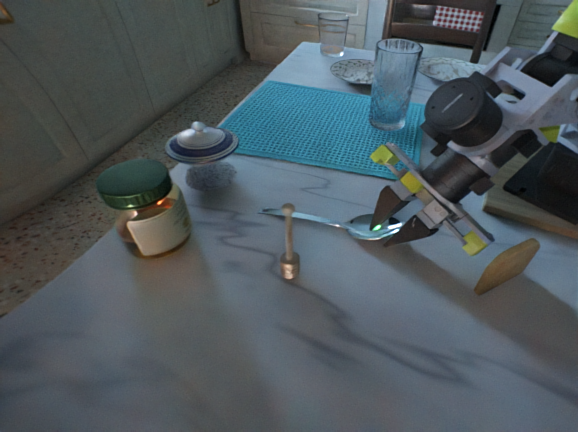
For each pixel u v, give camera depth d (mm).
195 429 272
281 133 599
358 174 528
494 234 450
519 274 403
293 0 2361
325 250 410
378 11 2300
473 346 333
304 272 385
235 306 348
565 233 452
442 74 850
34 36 1259
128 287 357
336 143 587
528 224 467
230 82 2441
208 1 2121
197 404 283
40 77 1277
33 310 339
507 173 533
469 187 375
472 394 300
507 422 289
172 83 1950
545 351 334
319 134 605
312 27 2453
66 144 1397
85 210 1420
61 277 363
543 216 462
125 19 1556
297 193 485
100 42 1460
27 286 1165
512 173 534
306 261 396
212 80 2446
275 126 616
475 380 309
